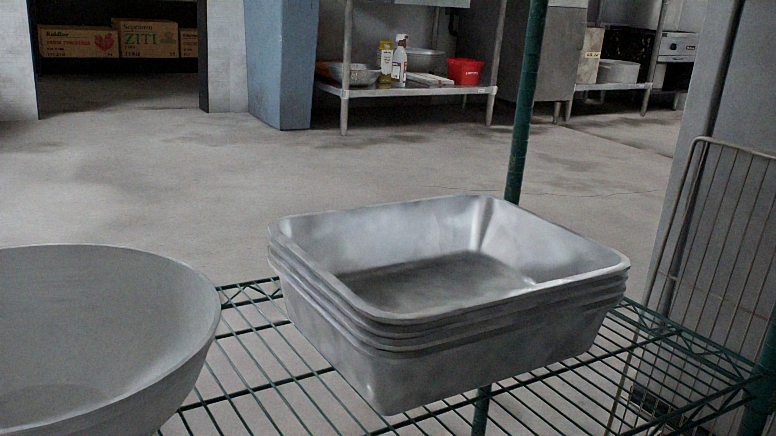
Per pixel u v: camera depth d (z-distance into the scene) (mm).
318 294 625
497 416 1369
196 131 3500
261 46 3658
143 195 2489
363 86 3705
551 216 2614
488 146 3678
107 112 3769
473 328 586
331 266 780
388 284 785
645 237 2465
